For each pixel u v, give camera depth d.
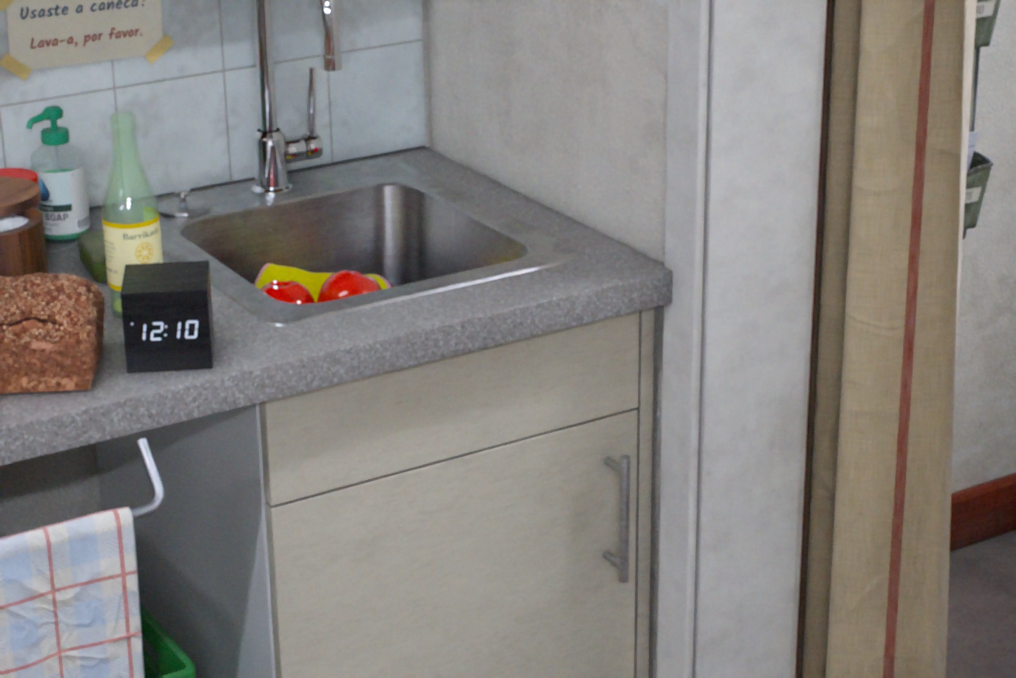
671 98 2.354
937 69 2.411
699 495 2.501
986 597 3.526
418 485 2.378
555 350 2.421
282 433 2.257
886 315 2.502
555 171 2.629
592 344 2.447
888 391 2.540
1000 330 3.580
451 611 2.463
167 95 2.662
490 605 2.492
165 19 2.627
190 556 2.538
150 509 2.083
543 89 2.613
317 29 2.745
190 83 2.673
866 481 2.581
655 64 2.391
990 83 3.377
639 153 2.458
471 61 2.754
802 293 2.476
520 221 2.582
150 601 2.709
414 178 2.753
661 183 2.432
